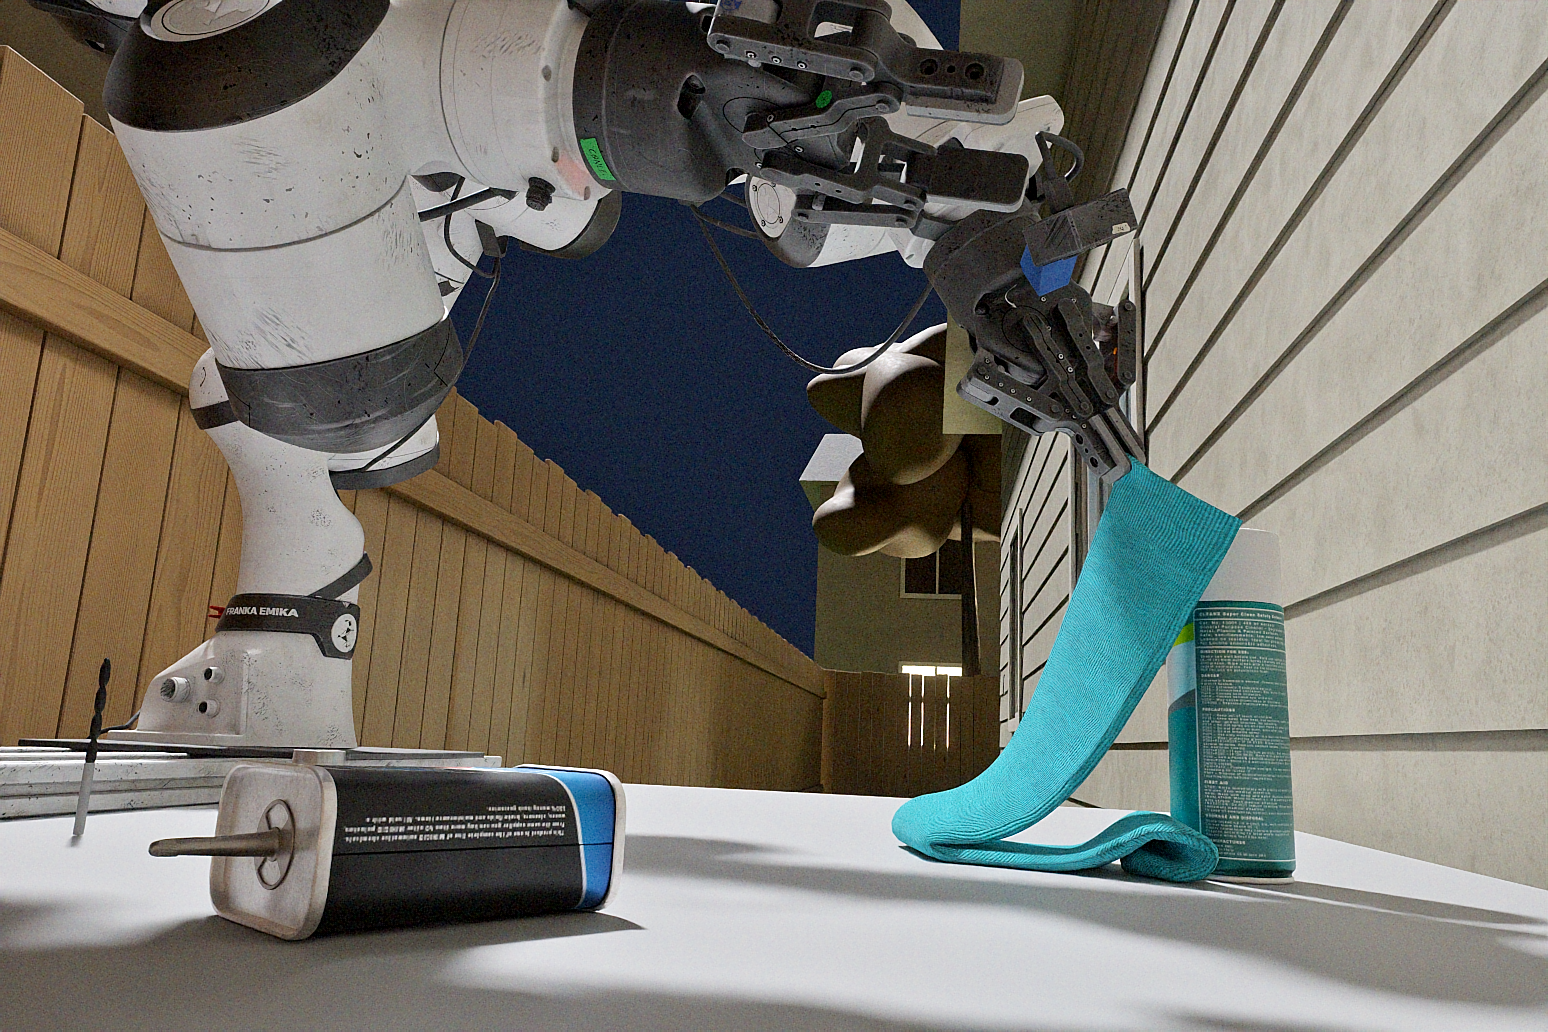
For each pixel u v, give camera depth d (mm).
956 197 449
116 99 390
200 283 427
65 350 1611
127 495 1738
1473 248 887
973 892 487
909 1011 261
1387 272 1060
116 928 322
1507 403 831
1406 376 1000
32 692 1564
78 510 1640
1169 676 625
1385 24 1071
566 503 3801
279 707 1029
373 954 300
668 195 459
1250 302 1518
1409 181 1005
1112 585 636
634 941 335
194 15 400
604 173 453
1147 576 615
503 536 3150
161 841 313
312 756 580
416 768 375
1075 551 3270
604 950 319
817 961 316
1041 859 588
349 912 316
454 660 2931
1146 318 2255
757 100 417
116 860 472
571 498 3852
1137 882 558
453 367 494
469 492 2914
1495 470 843
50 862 458
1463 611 895
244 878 346
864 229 756
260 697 1023
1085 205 582
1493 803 844
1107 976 315
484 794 350
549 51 429
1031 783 629
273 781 344
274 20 391
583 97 431
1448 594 922
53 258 1539
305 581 1064
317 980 267
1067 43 3589
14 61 1518
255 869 340
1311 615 1254
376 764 1022
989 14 3465
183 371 1804
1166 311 2045
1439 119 950
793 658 10148
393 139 439
